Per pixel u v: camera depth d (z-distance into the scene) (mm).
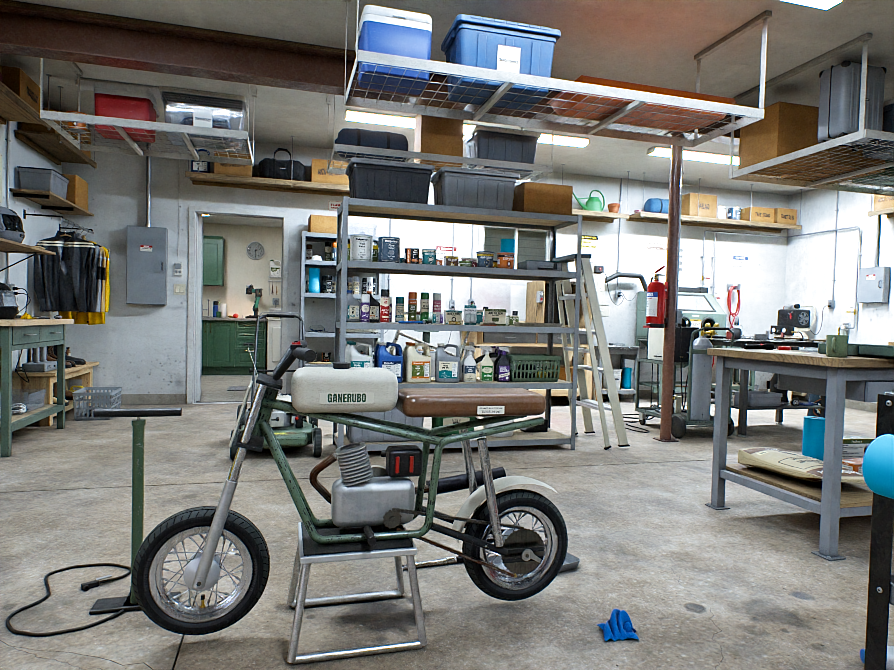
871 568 1059
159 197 6197
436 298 4555
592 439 4988
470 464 2050
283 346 6576
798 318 7724
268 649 1736
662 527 2868
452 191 4291
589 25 3730
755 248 8232
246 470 3712
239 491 3270
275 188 6469
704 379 5133
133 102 4306
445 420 4477
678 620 1969
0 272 4710
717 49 3933
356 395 1765
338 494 1806
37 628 1817
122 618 1889
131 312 6167
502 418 2047
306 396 1727
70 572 2209
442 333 7072
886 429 1036
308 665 1662
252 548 1751
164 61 3903
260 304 9887
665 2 3441
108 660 1660
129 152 4781
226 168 6075
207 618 1733
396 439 4257
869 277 7080
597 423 5789
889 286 6939
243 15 3718
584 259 4573
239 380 8699
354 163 4091
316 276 6313
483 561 1959
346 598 2022
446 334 7086
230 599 1762
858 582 2302
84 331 6057
